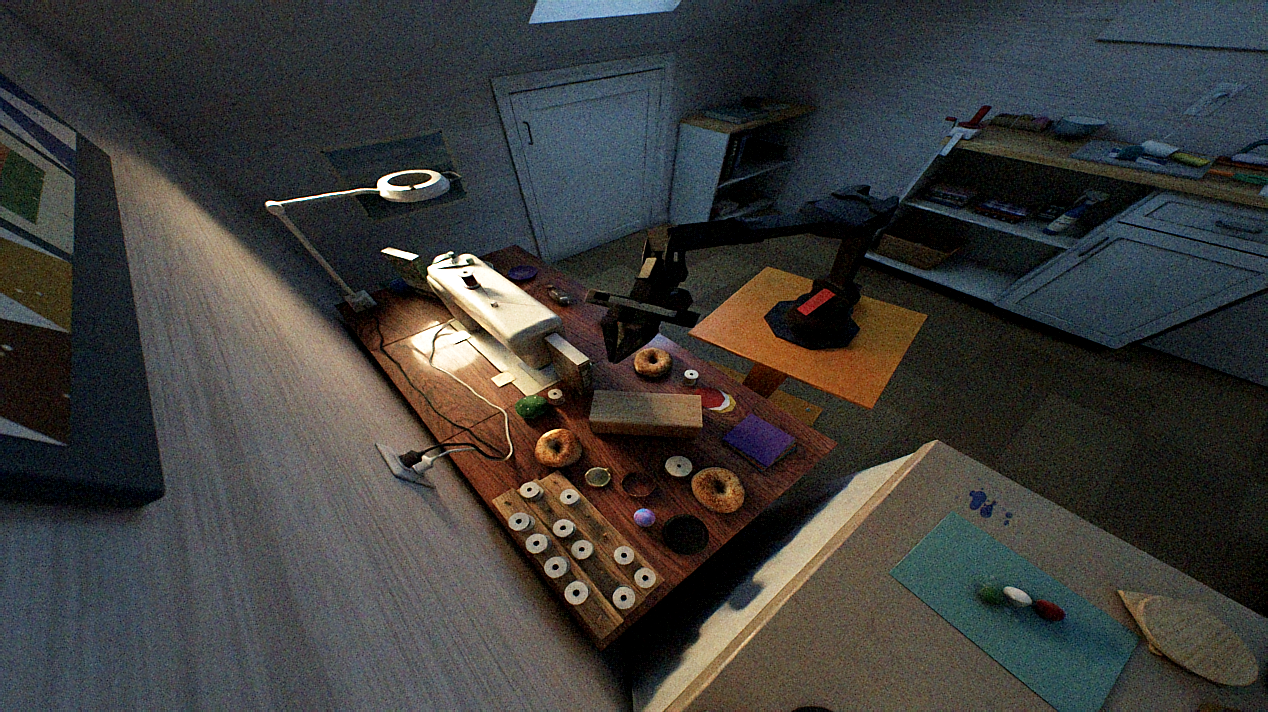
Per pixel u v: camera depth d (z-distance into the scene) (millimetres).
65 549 127
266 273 738
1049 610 406
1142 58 1370
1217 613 416
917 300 2058
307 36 970
